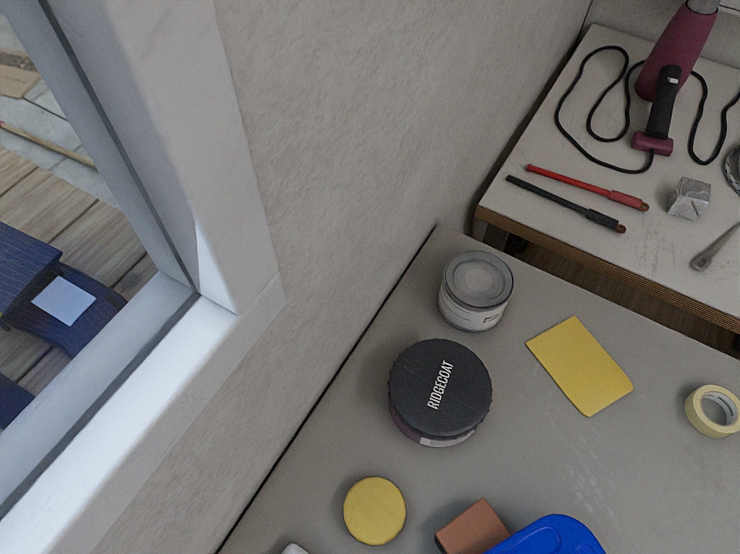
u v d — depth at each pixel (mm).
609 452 584
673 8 1078
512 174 928
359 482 544
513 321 670
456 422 547
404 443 587
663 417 605
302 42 271
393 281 690
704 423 584
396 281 706
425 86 464
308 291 437
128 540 351
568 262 1749
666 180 923
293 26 259
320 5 271
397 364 581
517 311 678
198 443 380
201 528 466
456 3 440
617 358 644
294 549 511
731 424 582
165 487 365
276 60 259
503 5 565
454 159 685
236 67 236
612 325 668
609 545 534
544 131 987
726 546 535
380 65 365
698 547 534
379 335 658
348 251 480
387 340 654
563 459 579
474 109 659
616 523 545
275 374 456
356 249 498
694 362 642
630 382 623
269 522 543
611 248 844
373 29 333
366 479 545
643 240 853
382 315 673
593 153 957
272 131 284
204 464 407
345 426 597
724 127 988
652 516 549
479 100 661
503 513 549
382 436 591
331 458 578
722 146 970
